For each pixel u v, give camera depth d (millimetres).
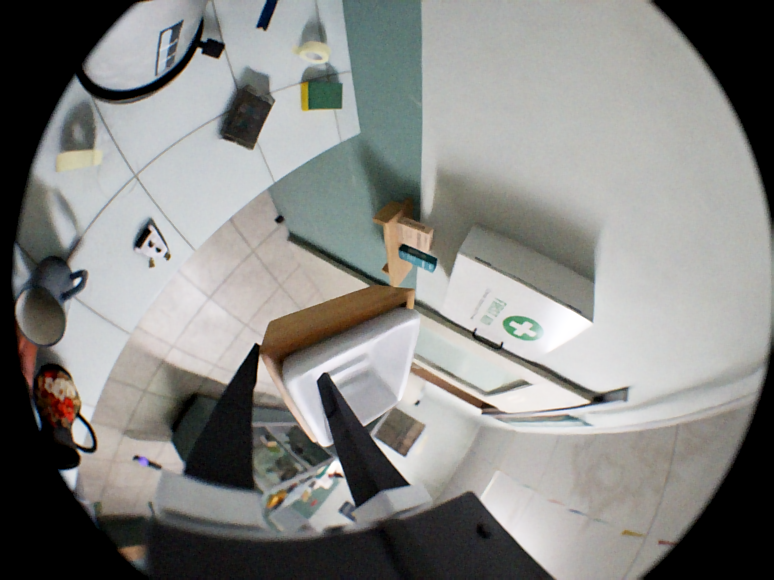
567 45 122
